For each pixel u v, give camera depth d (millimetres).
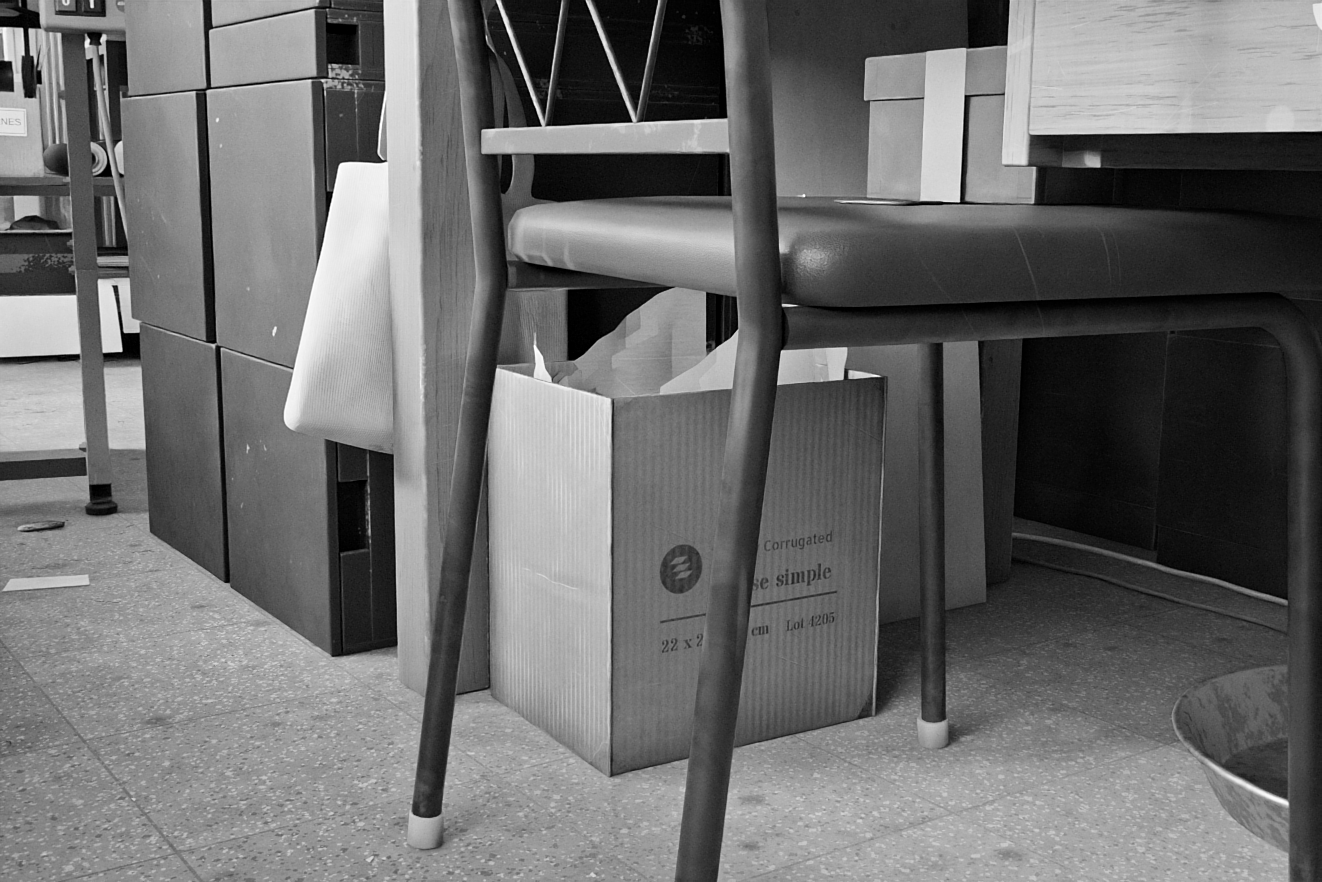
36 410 2899
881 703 1367
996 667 1469
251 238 1536
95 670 1430
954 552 1657
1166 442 1801
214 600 1662
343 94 1392
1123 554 1875
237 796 1151
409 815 1065
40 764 1207
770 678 1265
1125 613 1654
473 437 1021
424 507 1325
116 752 1233
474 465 1024
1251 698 1281
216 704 1345
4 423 2753
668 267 802
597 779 1190
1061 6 738
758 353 693
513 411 1281
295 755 1231
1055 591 1737
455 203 1296
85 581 1724
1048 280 746
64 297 3460
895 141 950
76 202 2155
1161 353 1879
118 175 2031
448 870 1034
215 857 1050
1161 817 1133
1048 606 1677
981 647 1530
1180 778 1206
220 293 1630
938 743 1257
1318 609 886
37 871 1026
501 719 1317
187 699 1356
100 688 1382
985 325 748
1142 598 1713
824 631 1288
